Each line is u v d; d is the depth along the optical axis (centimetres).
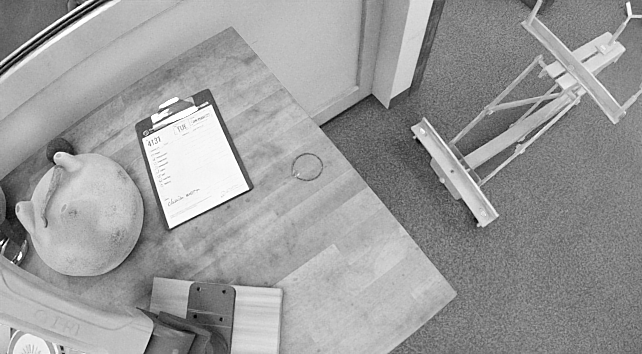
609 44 114.0
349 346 48.3
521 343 115.9
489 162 147.5
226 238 55.5
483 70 168.8
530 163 146.7
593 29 184.3
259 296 50.1
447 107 159.7
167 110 64.7
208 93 67.2
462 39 177.9
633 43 180.7
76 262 46.3
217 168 60.2
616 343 111.5
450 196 141.7
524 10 189.2
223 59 71.1
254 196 58.4
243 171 60.0
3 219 46.1
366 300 51.1
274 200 58.0
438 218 138.0
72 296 29.5
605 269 124.9
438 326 120.8
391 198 142.2
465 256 131.2
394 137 153.7
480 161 138.1
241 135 63.3
